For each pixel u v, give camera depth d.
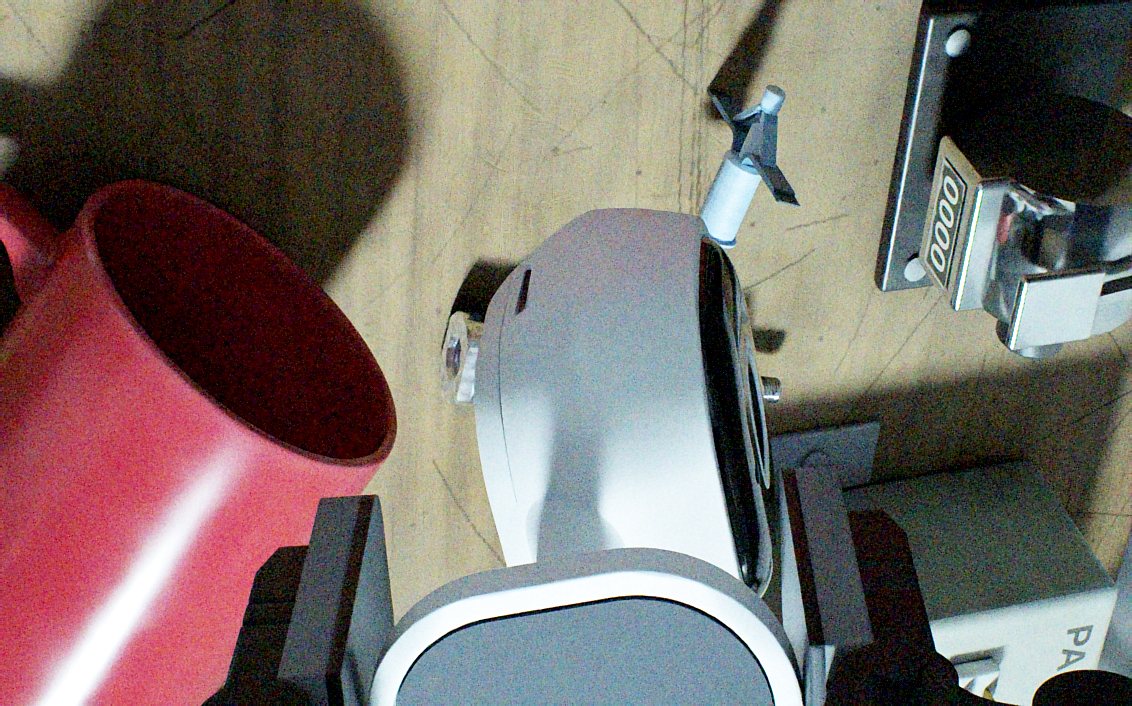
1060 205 0.454
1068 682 0.185
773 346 0.523
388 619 0.233
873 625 0.204
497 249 0.478
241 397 0.462
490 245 0.477
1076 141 0.474
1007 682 0.540
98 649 0.400
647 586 0.199
